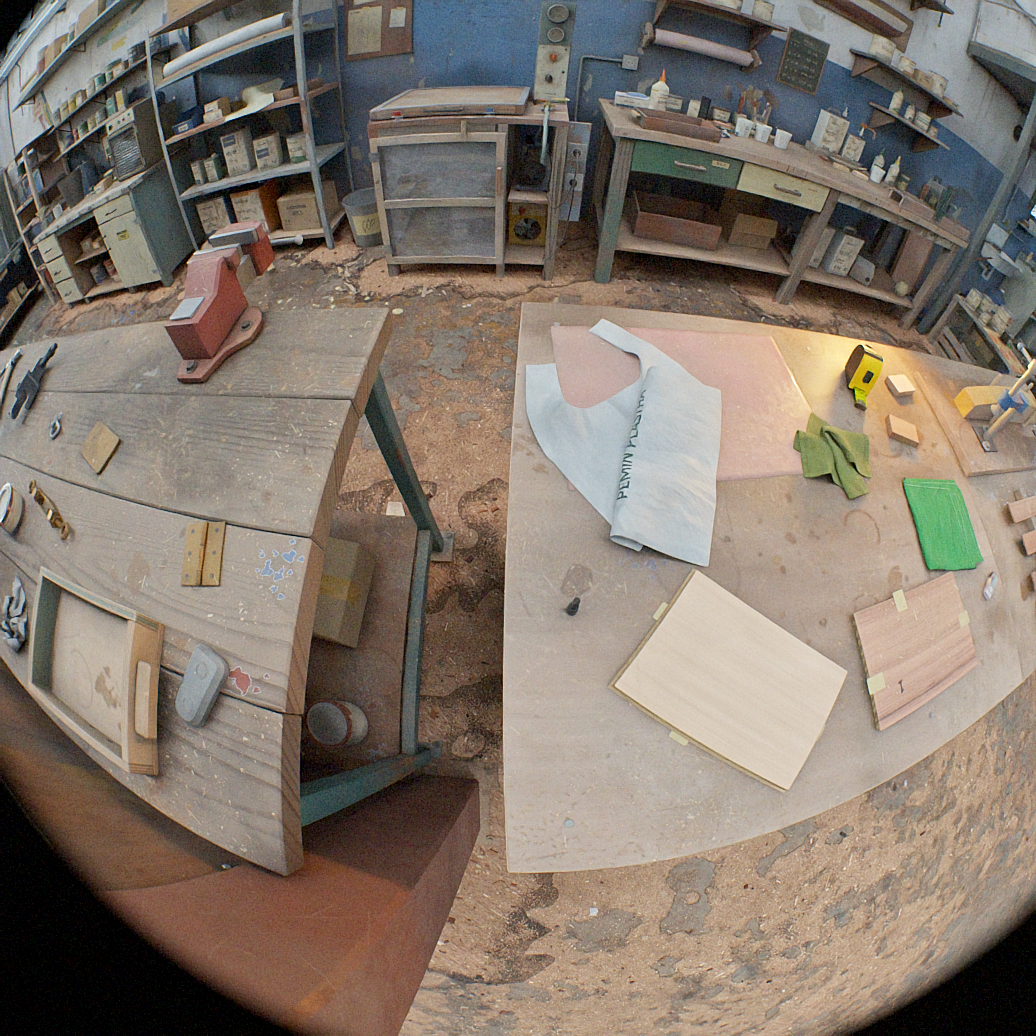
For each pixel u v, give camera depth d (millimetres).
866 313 2424
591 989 333
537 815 276
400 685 806
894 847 572
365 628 877
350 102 1842
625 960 427
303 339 533
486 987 312
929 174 2095
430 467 1396
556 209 1804
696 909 556
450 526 1273
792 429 605
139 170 1335
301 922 86
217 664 249
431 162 2025
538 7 1530
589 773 308
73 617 204
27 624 151
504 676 365
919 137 1860
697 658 381
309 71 1605
